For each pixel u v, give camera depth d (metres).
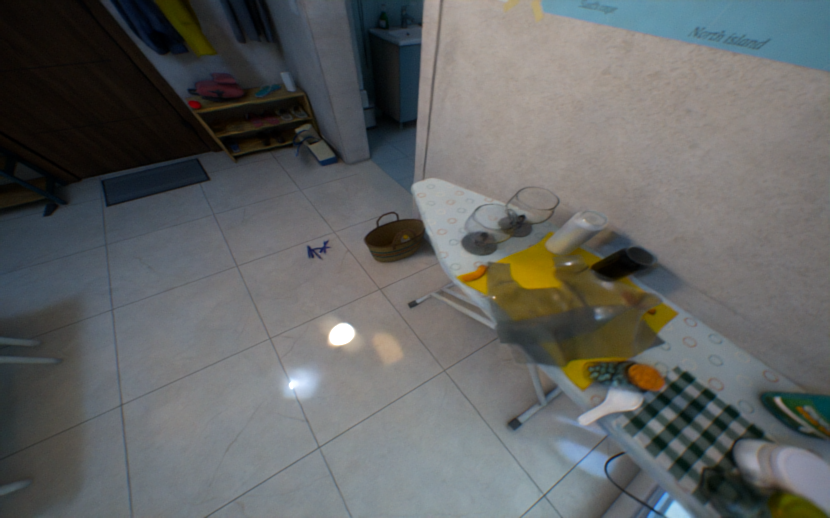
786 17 0.310
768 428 0.438
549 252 0.662
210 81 1.750
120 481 0.936
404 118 2.424
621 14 0.418
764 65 0.342
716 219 0.470
